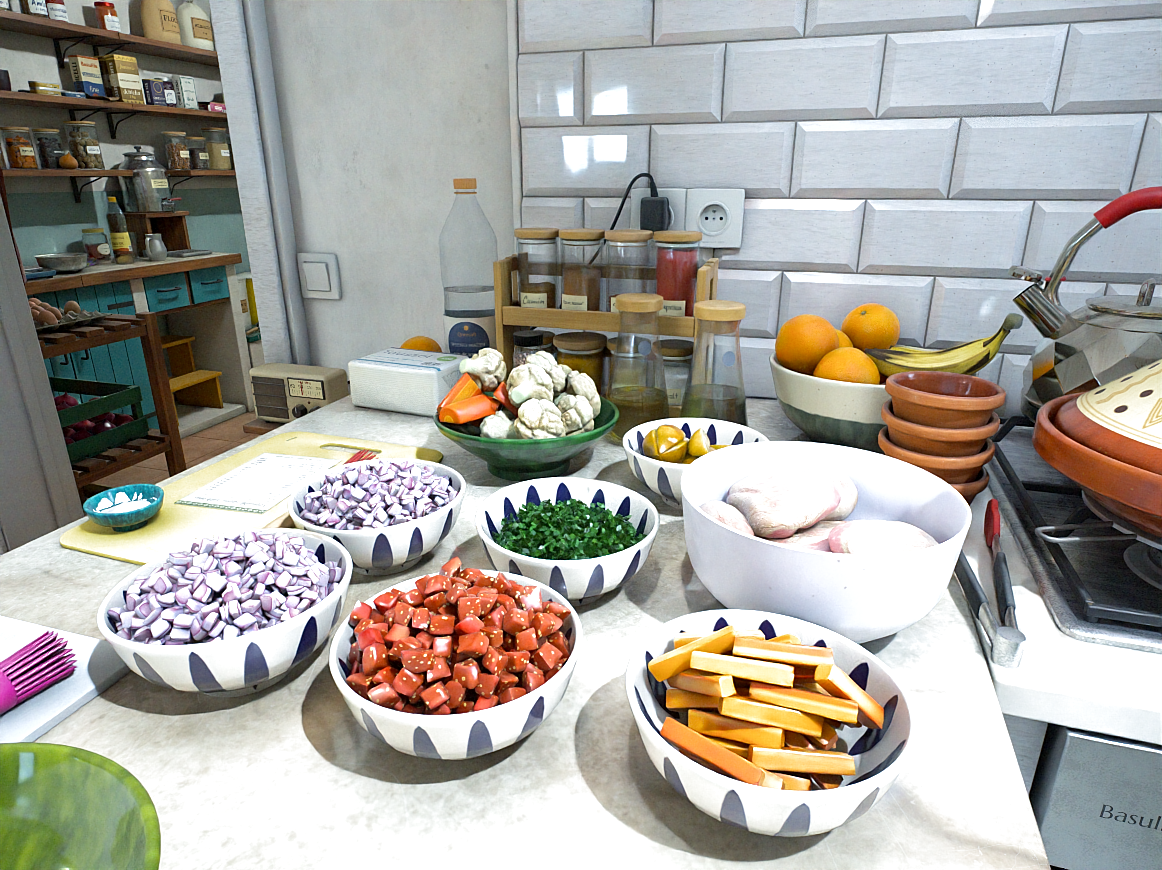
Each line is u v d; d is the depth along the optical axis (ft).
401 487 1.995
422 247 4.091
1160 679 1.616
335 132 4.031
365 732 1.471
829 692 1.214
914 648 1.724
